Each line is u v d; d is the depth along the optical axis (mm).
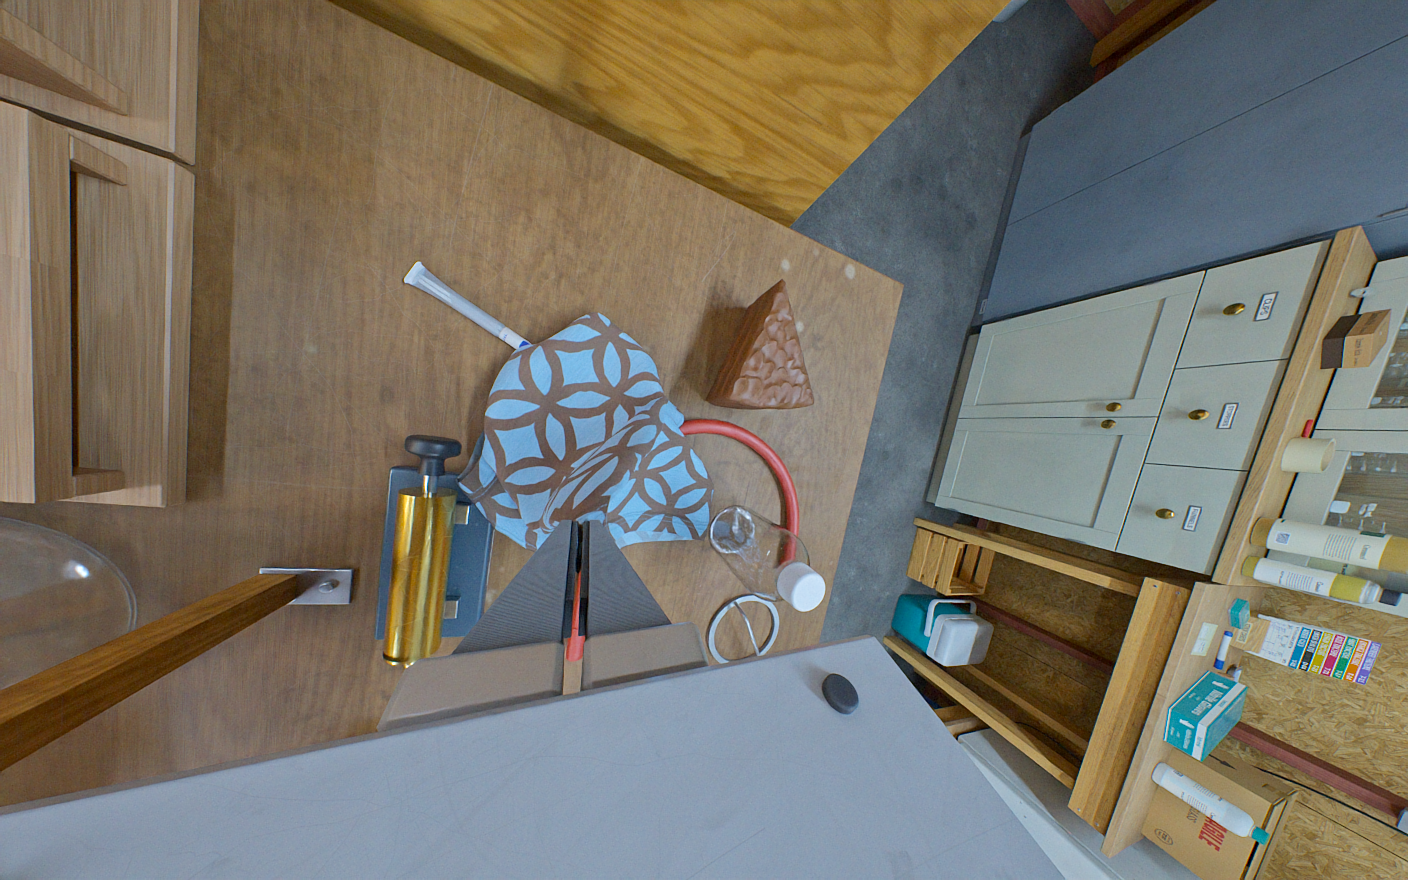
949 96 1368
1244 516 842
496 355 249
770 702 52
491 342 247
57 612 196
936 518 1762
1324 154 833
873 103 213
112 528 198
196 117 184
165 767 223
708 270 293
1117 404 1065
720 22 186
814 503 375
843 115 223
